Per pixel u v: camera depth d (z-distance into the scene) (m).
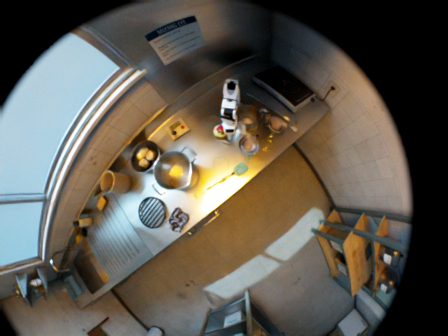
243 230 1.509
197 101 0.694
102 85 0.349
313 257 1.287
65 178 0.542
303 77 0.434
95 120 0.422
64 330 0.770
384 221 0.295
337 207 1.065
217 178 0.701
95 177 0.743
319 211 1.251
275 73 0.488
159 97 0.563
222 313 1.448
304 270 1.323
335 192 1.009
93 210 0.945
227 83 0.413
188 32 0.226
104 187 0.722
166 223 0.784
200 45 0.323
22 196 0.355
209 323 1.683
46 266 0.864
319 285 1.247
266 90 0.580
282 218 1.389
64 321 0.890
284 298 1.397
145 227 0.821
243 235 1.512
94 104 0.388
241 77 0.607
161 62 0.356
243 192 1.485
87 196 0.814
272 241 1.430
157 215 0.776
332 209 1.156
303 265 1.328
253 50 0.415
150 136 0.780
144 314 1.981
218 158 0.693
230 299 1.586
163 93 0.546
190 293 1.717
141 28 0.137
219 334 1.131
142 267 1.876
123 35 0.136
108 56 0.226
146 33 0.172
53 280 1.192
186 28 0.200
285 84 0.486
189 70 0.472
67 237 0.936
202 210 0.730
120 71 0.340
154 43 0.237
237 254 1.539
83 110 0.390
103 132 0.528
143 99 0.516
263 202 1.436
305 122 0.541
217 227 1.579
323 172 1.054
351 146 0.480
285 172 1.346
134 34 0.154
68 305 1.154
